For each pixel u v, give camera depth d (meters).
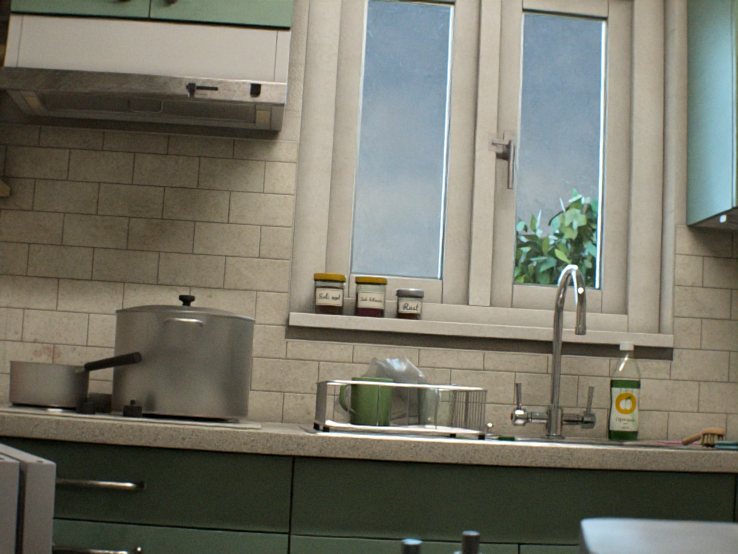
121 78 2.531
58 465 2.196
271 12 2.593
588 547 0.522
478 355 2.866
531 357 2.877
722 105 2.738
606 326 2.996
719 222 2.860
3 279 2.782
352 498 2.240
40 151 2.820
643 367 2.899
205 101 2.564
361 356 2.841
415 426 2.657
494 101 3.028
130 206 2.826
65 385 2.434
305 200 2.959
